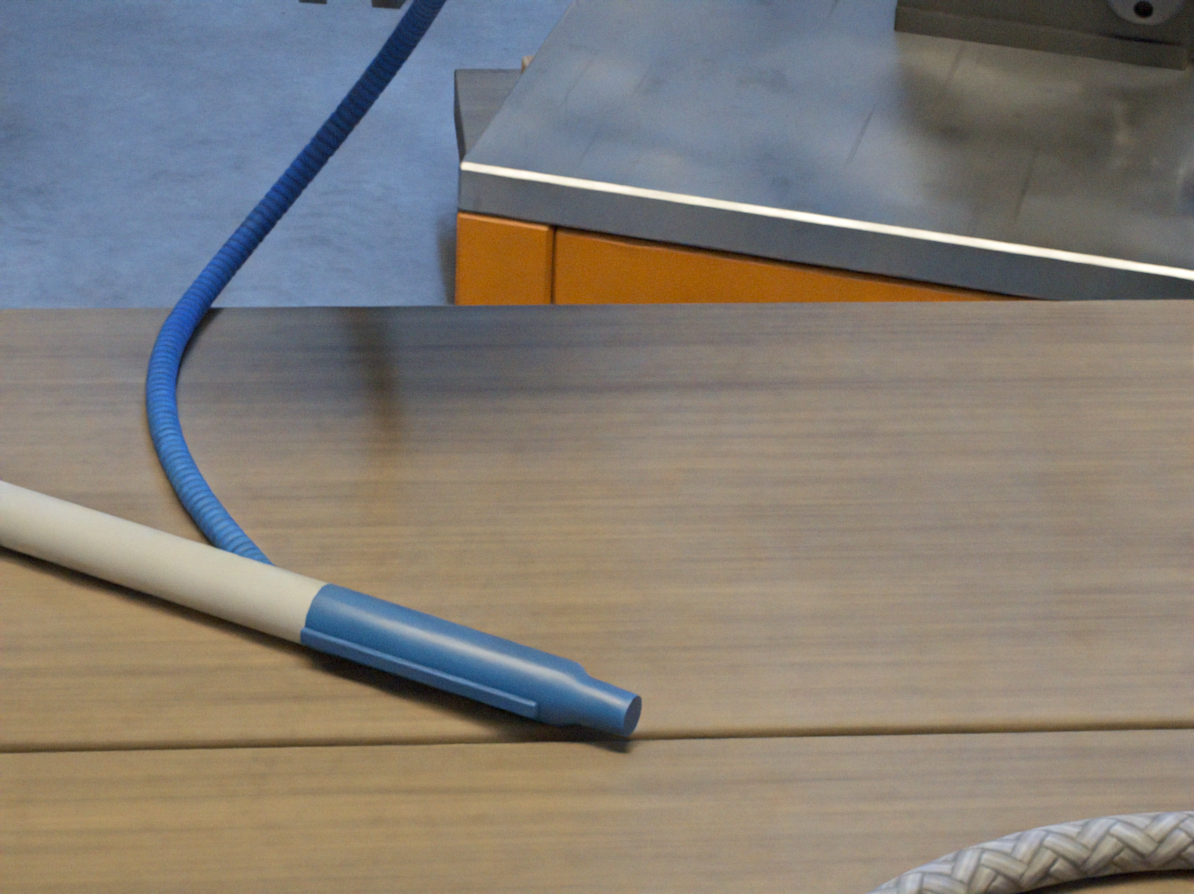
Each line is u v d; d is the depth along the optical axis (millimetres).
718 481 541
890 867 456
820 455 550
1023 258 988
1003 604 514
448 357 573
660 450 549
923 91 1078
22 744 474
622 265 1024
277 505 530
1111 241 993
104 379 561
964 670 498
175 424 541
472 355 573
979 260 992
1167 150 1048
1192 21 1095
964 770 476
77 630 498
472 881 450
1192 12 1093
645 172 1020
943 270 996
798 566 520
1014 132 1055
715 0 1135
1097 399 569
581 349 577
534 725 482
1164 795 473
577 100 1062
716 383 569
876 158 1035
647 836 460
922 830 463
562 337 580
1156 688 496
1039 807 469
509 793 467
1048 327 590
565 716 476
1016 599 515
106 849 452
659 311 590
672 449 549
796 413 561
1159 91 1086
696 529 529
